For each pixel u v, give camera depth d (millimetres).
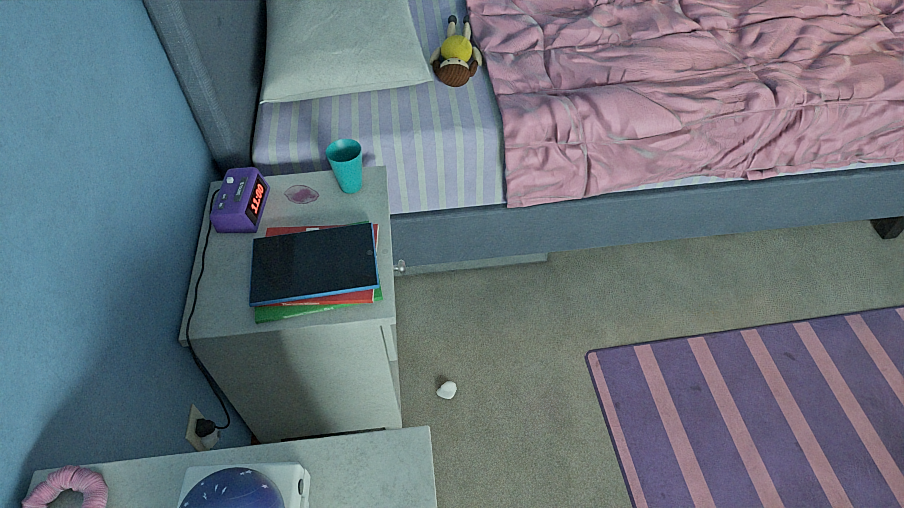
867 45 1600
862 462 1486
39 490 635
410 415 1599
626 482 1470
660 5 1736
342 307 1126
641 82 1508
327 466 667
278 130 1460
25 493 670
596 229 1716
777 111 1451
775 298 1801
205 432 1143
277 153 1425
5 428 650
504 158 1498
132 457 909
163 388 1036
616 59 1561
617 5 1762
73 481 642
